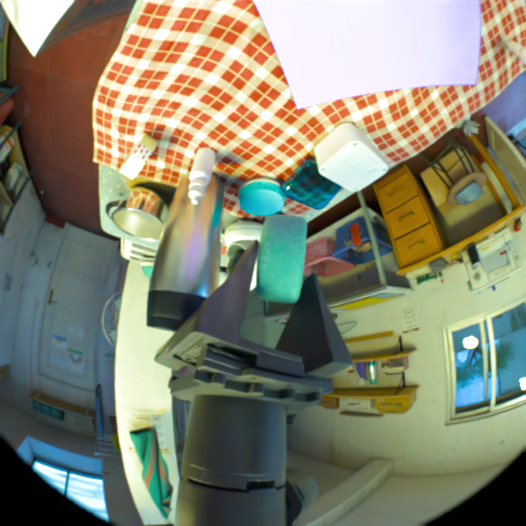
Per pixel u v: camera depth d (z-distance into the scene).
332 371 0.115
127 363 0.493
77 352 1.424
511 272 0.655
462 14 0.078
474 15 0.071
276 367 0.085
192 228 0.230
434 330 1.178
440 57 0.128
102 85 0.159
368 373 1.458
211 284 0.216
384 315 1.600
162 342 0.608
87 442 0.709
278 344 0.153
